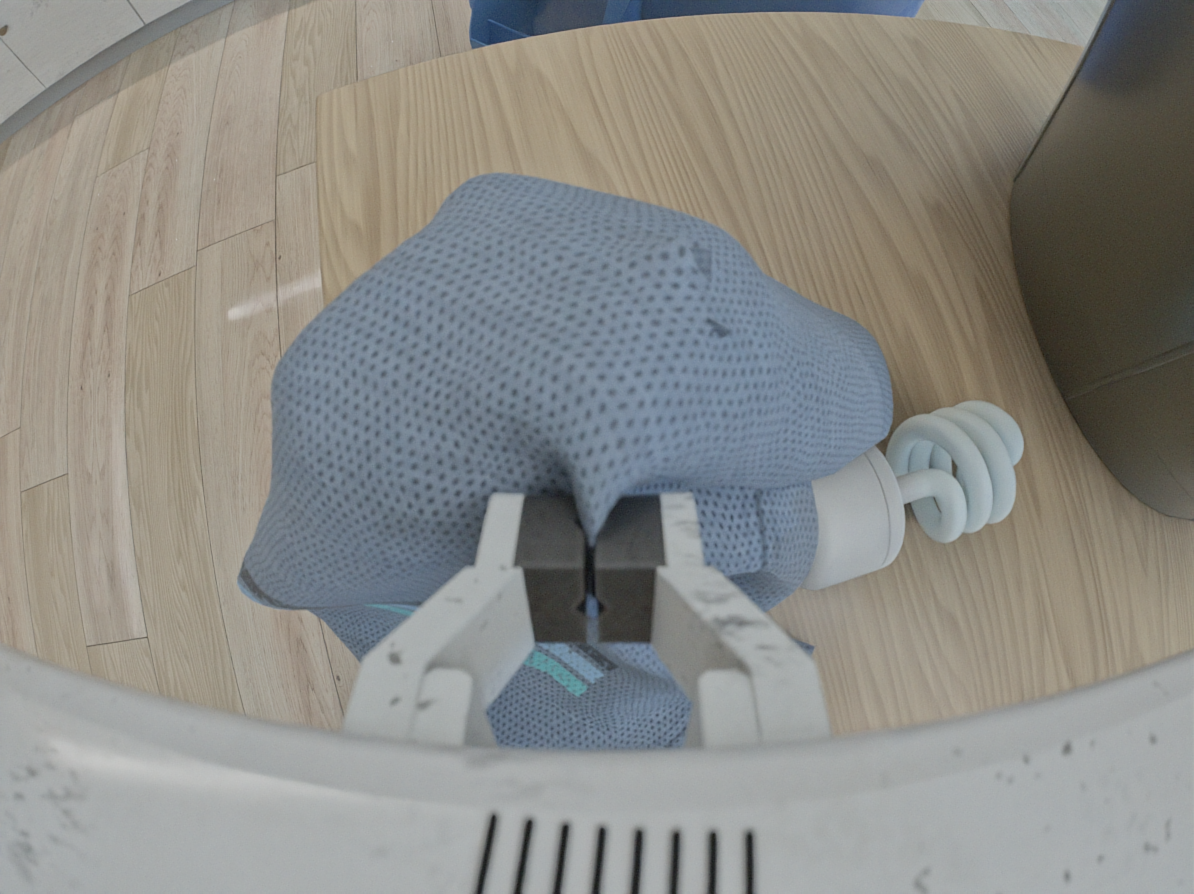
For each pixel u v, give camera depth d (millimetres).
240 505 945
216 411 979
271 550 122
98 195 1097
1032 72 255
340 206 226
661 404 85
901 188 230
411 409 92
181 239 1058
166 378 993
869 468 162
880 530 158
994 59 255
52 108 1193
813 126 236
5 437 966
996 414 169
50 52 982
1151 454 169
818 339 130
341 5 1206
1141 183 124
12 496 938
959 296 220
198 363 999
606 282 90
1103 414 187
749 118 236
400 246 100
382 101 238
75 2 887
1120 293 152
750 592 161
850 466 163
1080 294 176
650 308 89
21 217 1097
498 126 234
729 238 111
